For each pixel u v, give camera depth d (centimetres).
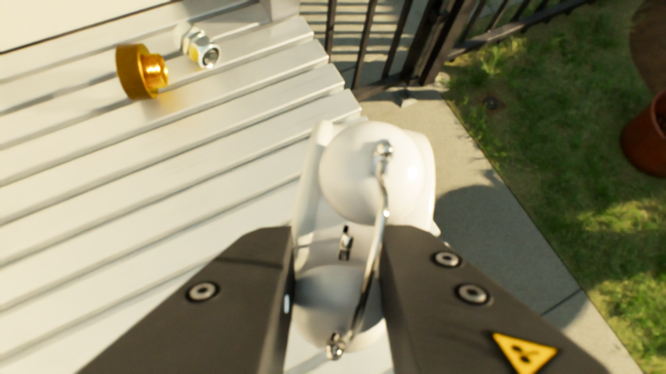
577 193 123.2
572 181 123.1
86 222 33.4
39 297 31.9
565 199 122.0
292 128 38.5
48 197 34.0
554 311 106.6
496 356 6.9
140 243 33.1
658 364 104.0
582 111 133.8
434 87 133.5
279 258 10.2
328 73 41.5
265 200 35.4
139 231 33.4
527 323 7.7
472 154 124.0
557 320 105.8
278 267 9.8
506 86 137.6
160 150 36.5
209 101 39.1
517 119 132.5
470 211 116.3
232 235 33.9
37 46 40.0
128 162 35.8
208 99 39.1
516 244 113.3
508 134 129.8
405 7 96.1
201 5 43.8
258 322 7.8
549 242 114.7
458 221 114.7
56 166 36.4
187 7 43.5
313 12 142.1
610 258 115.5
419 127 126.4
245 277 9.4
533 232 115.2
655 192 125.5
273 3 41.1
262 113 39.0
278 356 8.8
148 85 35.7
